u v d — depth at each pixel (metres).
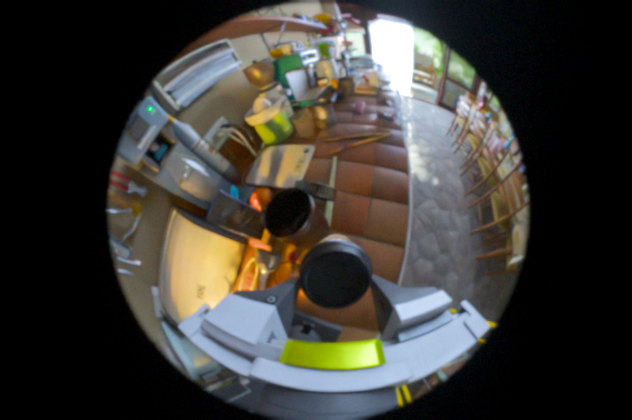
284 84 0.396
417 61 1.465
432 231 0.970
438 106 1.584
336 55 1.012
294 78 0.404
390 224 0.266
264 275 0.247
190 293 0.179
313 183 0.231
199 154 0.271
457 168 1.072
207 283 0.217
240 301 0.059
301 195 0.246
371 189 0.307
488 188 0.799
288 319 0.073
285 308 0.072
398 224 0.261
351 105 0.468
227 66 0.188
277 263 0.251
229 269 0.273
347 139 0.386
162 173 0.156
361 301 0.223
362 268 0.090
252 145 0.511
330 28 0.347
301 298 0.252
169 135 0.109
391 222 0.267
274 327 0.053
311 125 0.457
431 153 1.245
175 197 0.271
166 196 0.235
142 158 0.066
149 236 0.172
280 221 0.266
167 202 0.242
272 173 0.376
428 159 1.228
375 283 0.090
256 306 0.057
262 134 0.400
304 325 0.213
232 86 0.310
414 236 1.012
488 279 0.469
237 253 0.298
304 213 0.317
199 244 0.219
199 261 0.213
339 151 0.371
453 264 0.778
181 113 0.184
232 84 0.303
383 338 0.052
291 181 0.346
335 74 0.504
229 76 0.264
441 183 1.088
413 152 1.315
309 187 0.232
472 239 0.762
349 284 0.093
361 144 0.364
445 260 0.828
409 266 0.934
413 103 1.724
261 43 0.244
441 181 1.095
